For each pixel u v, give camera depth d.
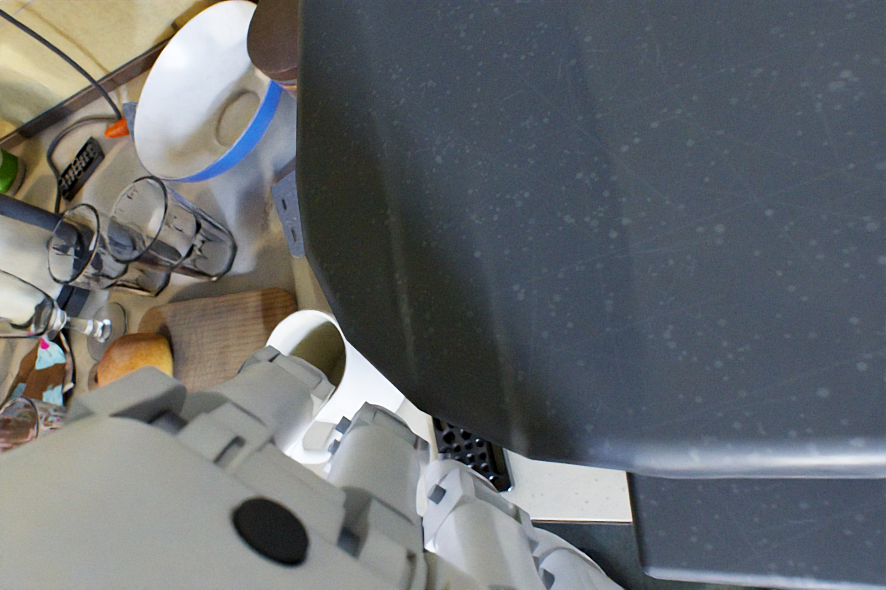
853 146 0.073
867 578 0.068
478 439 0.413
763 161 0.078
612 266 0.086
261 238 0.593
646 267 0.083
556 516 0.382
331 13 0.132
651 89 0.088
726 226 0.079
